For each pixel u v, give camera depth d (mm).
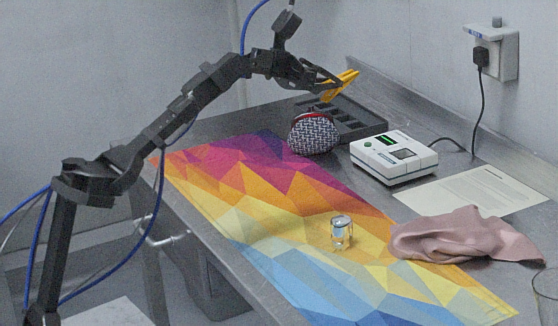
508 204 2004
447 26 2339
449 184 2093
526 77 2128
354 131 2296
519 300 1679
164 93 3395
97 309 1966
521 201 2015
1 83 3069
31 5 3040
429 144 2260
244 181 2123
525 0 2062
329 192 2067
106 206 1602
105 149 3342
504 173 2138
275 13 3172
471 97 2331
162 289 2497
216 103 3523
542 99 2100
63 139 3246
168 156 2250
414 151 2134
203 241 1888
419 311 1652
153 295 2488
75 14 3127
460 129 2249
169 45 3345
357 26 2722
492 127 2289
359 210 1990
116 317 1939
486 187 2077
